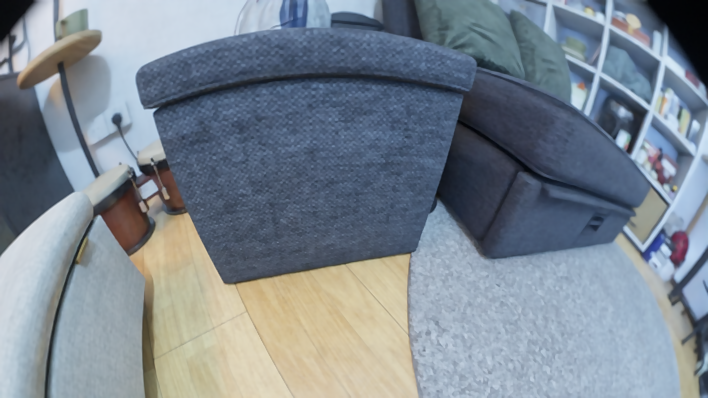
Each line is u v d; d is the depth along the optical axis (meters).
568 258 0.478
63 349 0.110
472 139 0.393
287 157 0.247
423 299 0.383
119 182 0.334
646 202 0.467
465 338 0.340
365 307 0.382
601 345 0.311
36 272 0.092
